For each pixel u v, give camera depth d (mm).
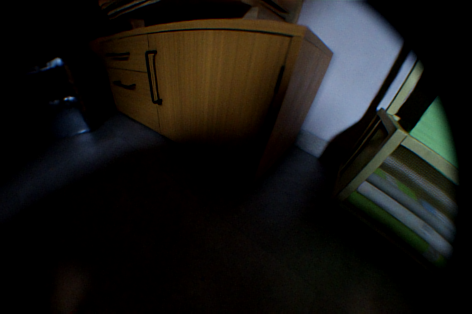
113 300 264
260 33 212
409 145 205
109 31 1065
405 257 297
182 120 503
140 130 694
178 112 492
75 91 530
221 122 398
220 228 386
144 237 357
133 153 571
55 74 446
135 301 268
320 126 564
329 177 552
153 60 418
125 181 472
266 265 330
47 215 370
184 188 466
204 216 406
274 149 436
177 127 545
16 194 407
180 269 316
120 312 252
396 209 309
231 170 482
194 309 268
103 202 415
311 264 331
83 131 667
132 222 381
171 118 537
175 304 271
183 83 402
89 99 652
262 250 353
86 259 309
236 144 408
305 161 608
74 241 332
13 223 338
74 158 542
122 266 309
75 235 343
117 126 720
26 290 241
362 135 436
